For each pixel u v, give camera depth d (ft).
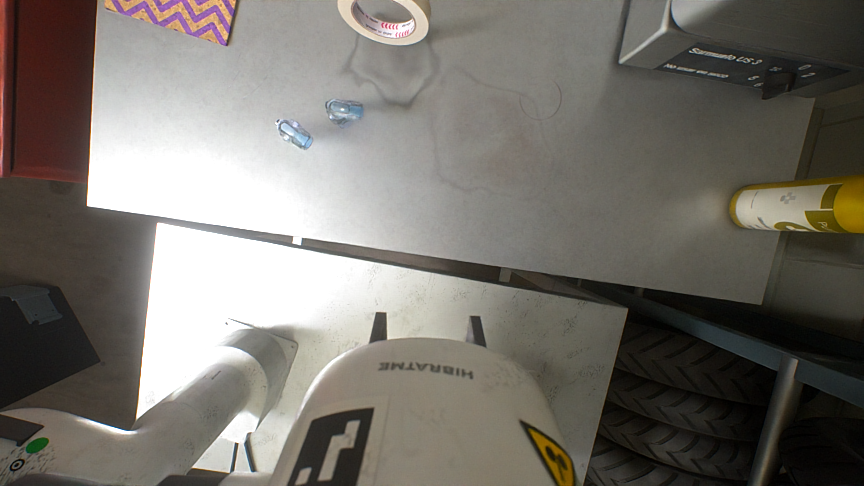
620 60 1.442
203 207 1.501
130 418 4.475
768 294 3.246
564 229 1.565
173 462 0.989
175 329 1.700
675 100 1.519
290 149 1.486
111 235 4.212
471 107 1.492
